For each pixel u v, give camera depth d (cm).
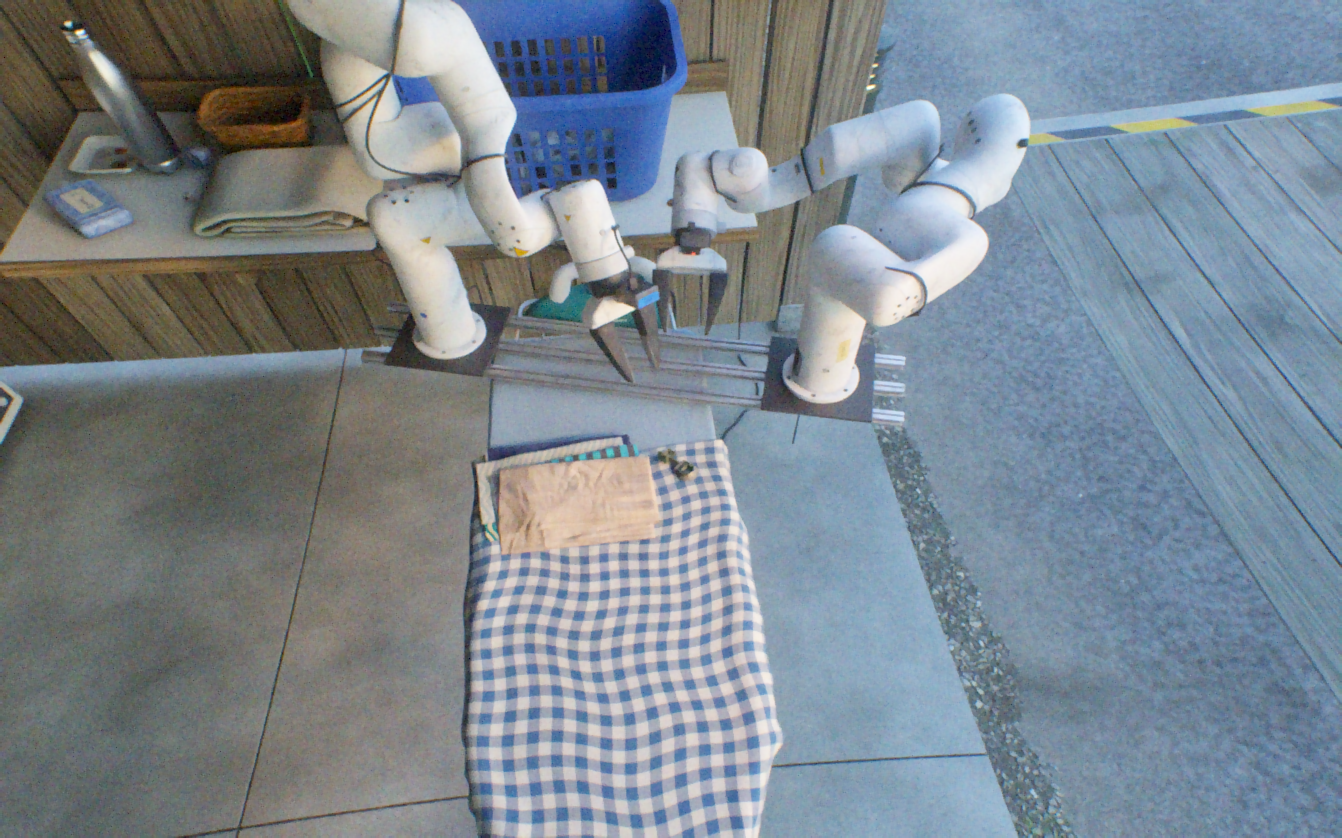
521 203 113.4
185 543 227.1
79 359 258.4
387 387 259.6
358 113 116.4
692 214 132.2
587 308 119.3
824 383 135.1
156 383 262.1
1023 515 227.1
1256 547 220.9
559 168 170.3
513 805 102.7
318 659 206.0
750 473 236.4
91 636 212.1
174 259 163.4
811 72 197.0
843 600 211.9
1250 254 286.6
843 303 117.8
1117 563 218.2
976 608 210.8
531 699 110.5
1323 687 199.7
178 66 187.0
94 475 241.4
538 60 189.2
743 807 101.8
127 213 167.7
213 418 253.2
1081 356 261.6
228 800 187.9
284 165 172.5
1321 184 306.0
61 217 170.8
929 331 269.9
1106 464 236.8
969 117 122.5
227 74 188.4
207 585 219.3
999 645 205.0
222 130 175.4
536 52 187.7
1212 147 321.6
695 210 132.2
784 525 225.6
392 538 226.0
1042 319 271.7
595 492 127.2
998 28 379.0
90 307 241.5
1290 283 277.8
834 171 131.9
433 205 123.3
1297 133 323.7
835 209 230.8
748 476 235.8
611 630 116.0
